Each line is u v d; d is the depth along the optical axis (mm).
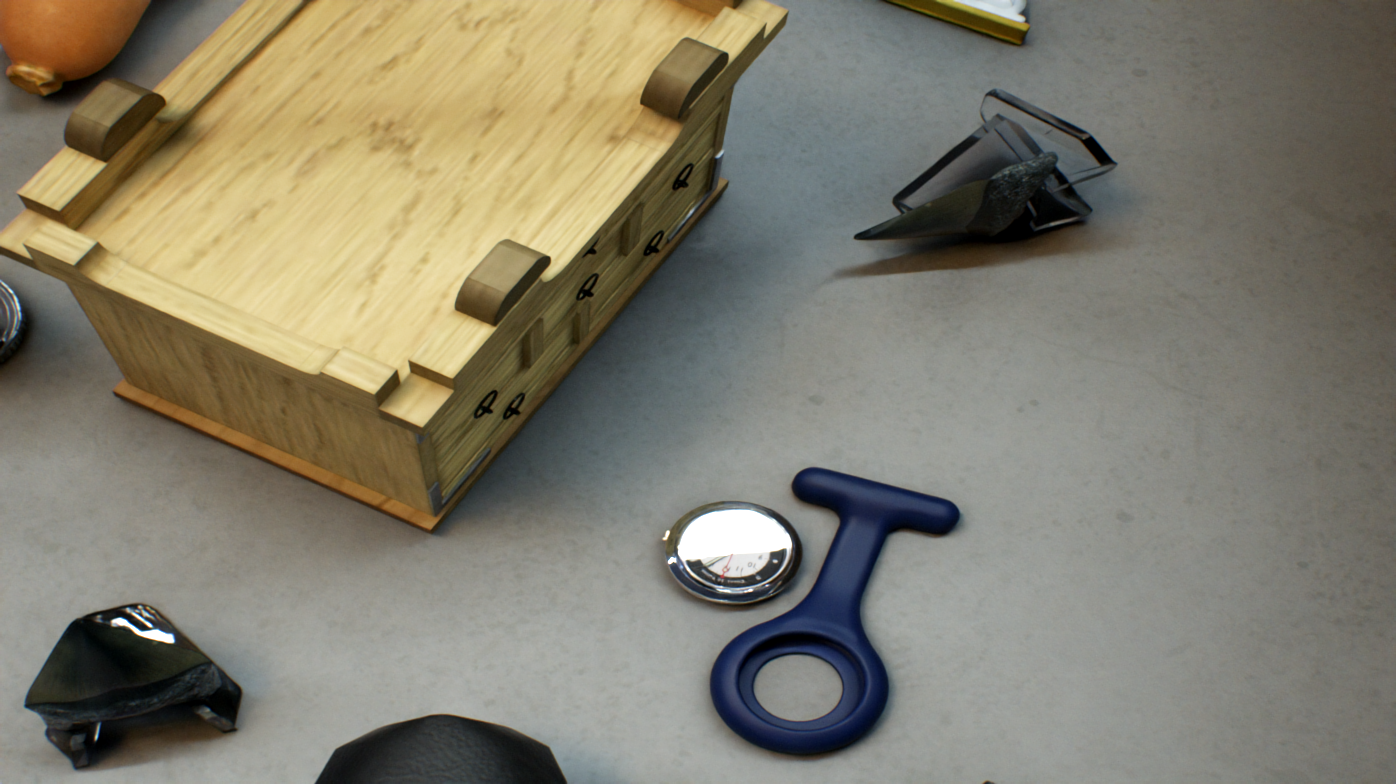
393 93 455
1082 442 540
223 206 440
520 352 485
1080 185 577
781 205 568
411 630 506
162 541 512
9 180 557
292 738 492
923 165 577
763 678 506
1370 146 589
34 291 542
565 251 437
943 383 546
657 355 545
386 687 499
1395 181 584
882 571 521
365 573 512
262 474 522
